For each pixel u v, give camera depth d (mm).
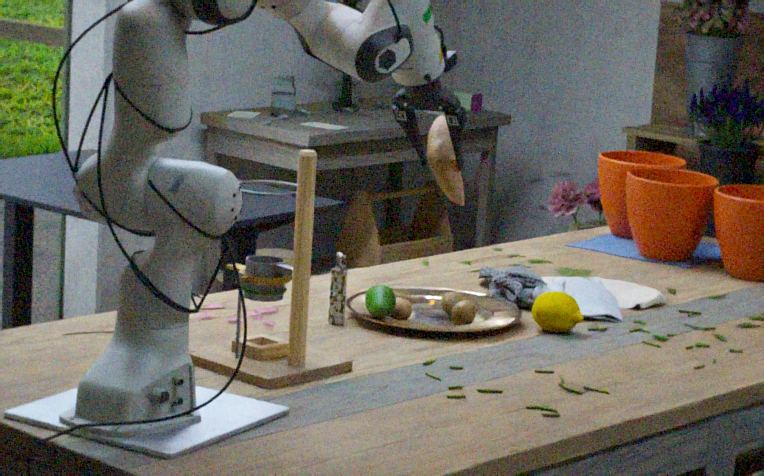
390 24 3285
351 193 7511
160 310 3096
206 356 3472
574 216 6449
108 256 6710
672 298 4196
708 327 3948
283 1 3104
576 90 7446
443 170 3521
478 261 4427
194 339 3647
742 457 3753
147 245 6826
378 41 3267
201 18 2968
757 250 4353
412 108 3460
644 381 3558
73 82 6651
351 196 7514
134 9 2964
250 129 6656
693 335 3902
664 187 4448
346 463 3014
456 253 4493
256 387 3374
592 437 3258
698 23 6721
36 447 3055
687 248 4513
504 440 3172
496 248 4560
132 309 3100
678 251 4508
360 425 3203
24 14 16840
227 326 3751
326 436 3136
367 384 3432
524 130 7628
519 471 3132
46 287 7801
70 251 6757
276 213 5498
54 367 3416
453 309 3821
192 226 3055
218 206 3046
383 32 3274
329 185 7418
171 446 3008
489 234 7289
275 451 3048
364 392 3384
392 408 3304
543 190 7599
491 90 7713
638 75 7256
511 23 7614
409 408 3310
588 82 7406
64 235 6825
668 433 3430
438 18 7686
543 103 7554
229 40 6928
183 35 3002
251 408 3221
